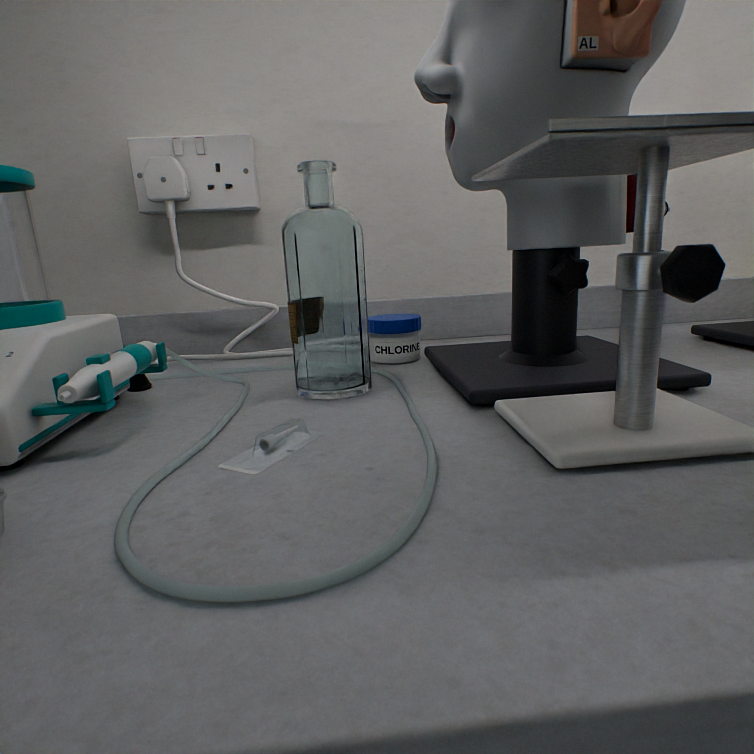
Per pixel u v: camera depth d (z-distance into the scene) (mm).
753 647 154
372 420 381
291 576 200
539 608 175
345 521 239
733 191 708
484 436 337
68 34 594
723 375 450
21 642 173
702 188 703
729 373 455
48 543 234
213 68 615
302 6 608
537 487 262
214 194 619
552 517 233
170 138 600
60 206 638
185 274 671
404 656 158
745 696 139
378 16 618
